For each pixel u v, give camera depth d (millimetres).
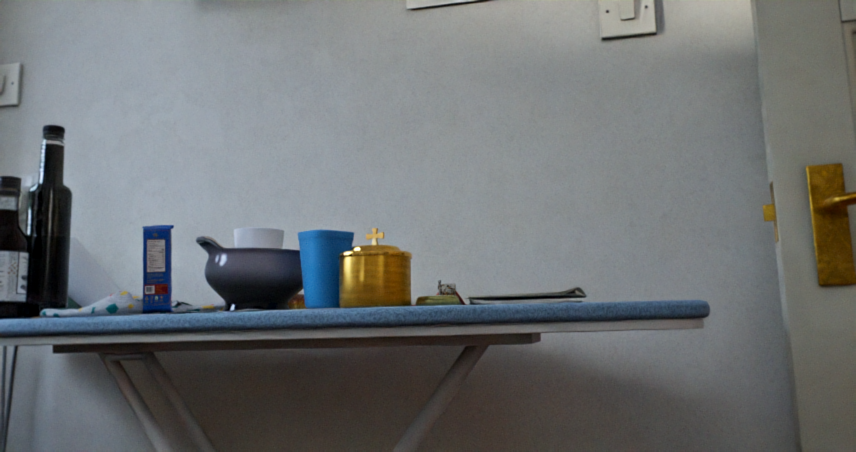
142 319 904
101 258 1363
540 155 1195
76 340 931
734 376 1078
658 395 1099
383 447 1186
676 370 1098
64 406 1336
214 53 1371
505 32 1241
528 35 1230
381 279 868
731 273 1100
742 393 1072
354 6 1316
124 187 1374
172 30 1400
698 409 1083
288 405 1235
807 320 930
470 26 1257
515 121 1214
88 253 1240
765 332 1077
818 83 966
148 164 1369
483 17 1254
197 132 1354
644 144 1159
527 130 1207
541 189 1187
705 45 1159
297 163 1297
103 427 1311
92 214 1382
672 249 1125
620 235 1147
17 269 1004
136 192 1366
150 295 940
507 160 1207
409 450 961
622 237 1145
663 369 1103
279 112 1320
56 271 1075
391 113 1268
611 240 1149
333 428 1210
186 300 1309
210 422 1264
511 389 1152
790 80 976
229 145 1334
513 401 1148
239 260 946
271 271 949
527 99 1215
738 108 1133
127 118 1395
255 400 1250
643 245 1136
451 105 1245
